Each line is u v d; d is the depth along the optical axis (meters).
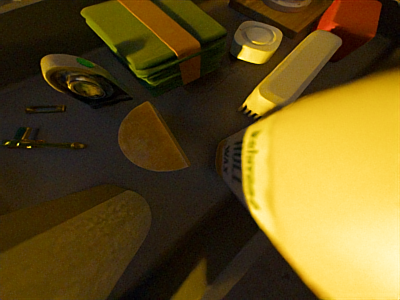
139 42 0.124
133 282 0.115
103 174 0.140
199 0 0.225
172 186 0.141
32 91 0.163
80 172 0.139
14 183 0.132
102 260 0.067
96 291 0.061
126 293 0.112
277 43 0.170
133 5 0.137
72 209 0.084
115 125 0.157
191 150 0.154
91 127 0.154
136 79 0.179
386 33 0.233
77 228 0.071
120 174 0.141
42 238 0.059
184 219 0.132
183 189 0.140
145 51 0.121
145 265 0.119
